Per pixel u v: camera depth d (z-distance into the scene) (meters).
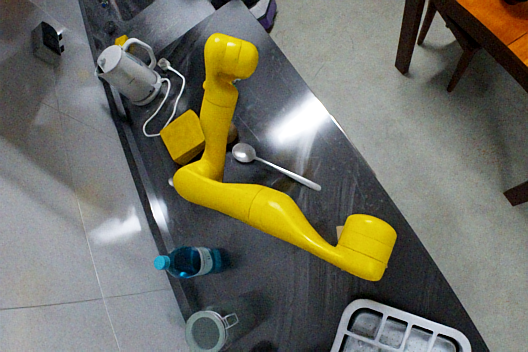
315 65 1.984
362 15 1.972
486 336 1.288
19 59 0.795
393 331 0.682
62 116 0.863
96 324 0.577
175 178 0.696
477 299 1.349
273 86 1.017
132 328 0.659
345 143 0.885
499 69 1.588
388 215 0.795
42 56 0.892
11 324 0.418
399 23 1.869
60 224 0.641
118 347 0.592
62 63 1.021
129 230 0.867
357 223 0.495
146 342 0.671
